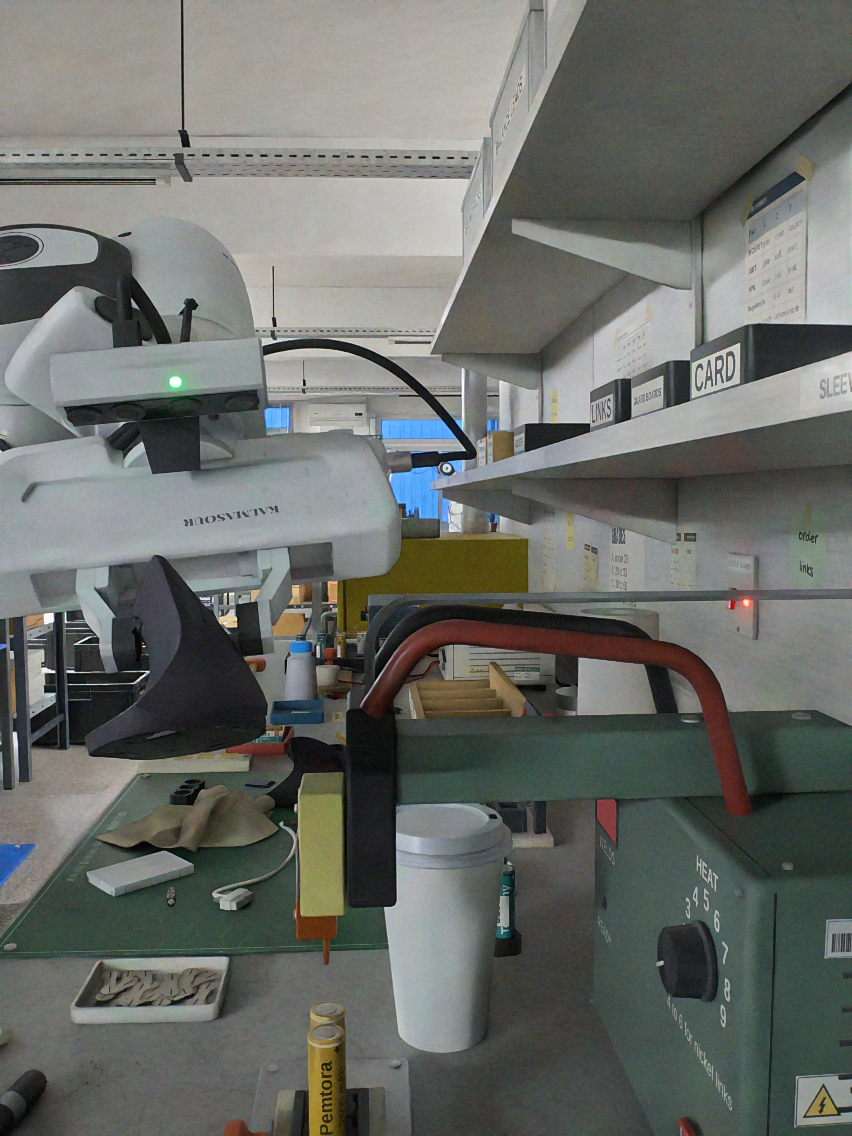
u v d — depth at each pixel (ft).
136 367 1.367
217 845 3.241
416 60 13.489
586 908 2.754
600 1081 1.918
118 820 3.524
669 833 1.575
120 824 3.479
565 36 2.605
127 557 1.417
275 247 16.390
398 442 40.040
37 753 16.136
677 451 2.028
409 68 13.742
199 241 1.899
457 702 4.954
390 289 27.916
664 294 4.763
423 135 16.311
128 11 11.999
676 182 3.723
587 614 3.985
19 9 11.878
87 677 17.835
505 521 10.261
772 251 3.474
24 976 2.358
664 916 1.603
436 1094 1.881
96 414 1.374
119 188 16.176
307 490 1.515
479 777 1.581
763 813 1.525
